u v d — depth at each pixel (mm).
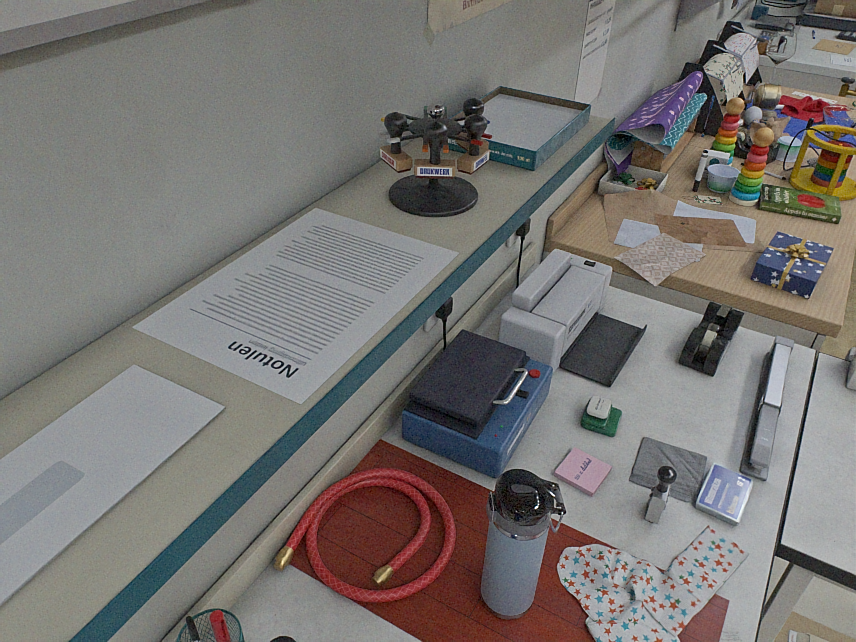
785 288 1694
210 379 625
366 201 908
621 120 2204
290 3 753
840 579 1109
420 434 1255
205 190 733
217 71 695
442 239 834
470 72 1180
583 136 1104
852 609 1736
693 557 1108
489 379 1275
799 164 2156
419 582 1043
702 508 1179
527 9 1301
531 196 931
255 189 801
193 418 580
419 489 1191
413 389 1247
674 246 1853
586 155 1081
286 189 850
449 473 1236
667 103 2134
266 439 568
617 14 1804
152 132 650
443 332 1390
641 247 1844
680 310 1657
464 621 1013
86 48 567
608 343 1536
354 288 745
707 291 1717
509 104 1158
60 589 457
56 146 571
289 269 773
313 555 1076
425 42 1022
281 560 1065
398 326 688
